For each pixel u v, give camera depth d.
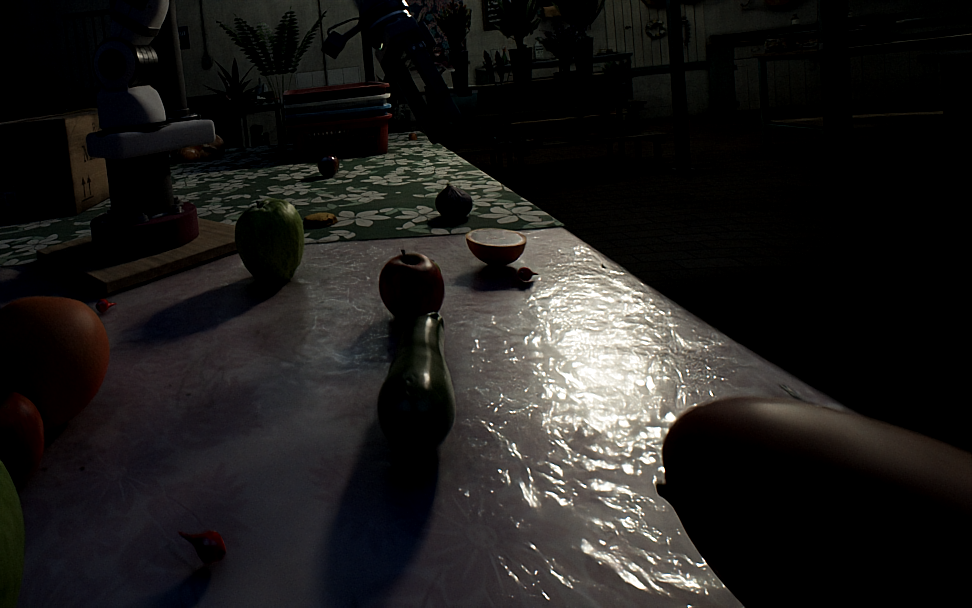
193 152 2.010
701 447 0.268
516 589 0.296
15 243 1.136
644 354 0.493
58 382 0.451
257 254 0.740
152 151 0.912
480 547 0.319
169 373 0.558
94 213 1.334
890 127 4.448
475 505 0.349
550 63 6.841
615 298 0.607
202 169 1.821
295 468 0.403
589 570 0.305
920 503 0.237
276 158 1.881
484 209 1.008
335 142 1.863
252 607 0.298
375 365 0.531
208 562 0.320
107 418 0.491
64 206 1.340
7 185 1.363
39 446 0.412
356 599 0.297
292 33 4.876
